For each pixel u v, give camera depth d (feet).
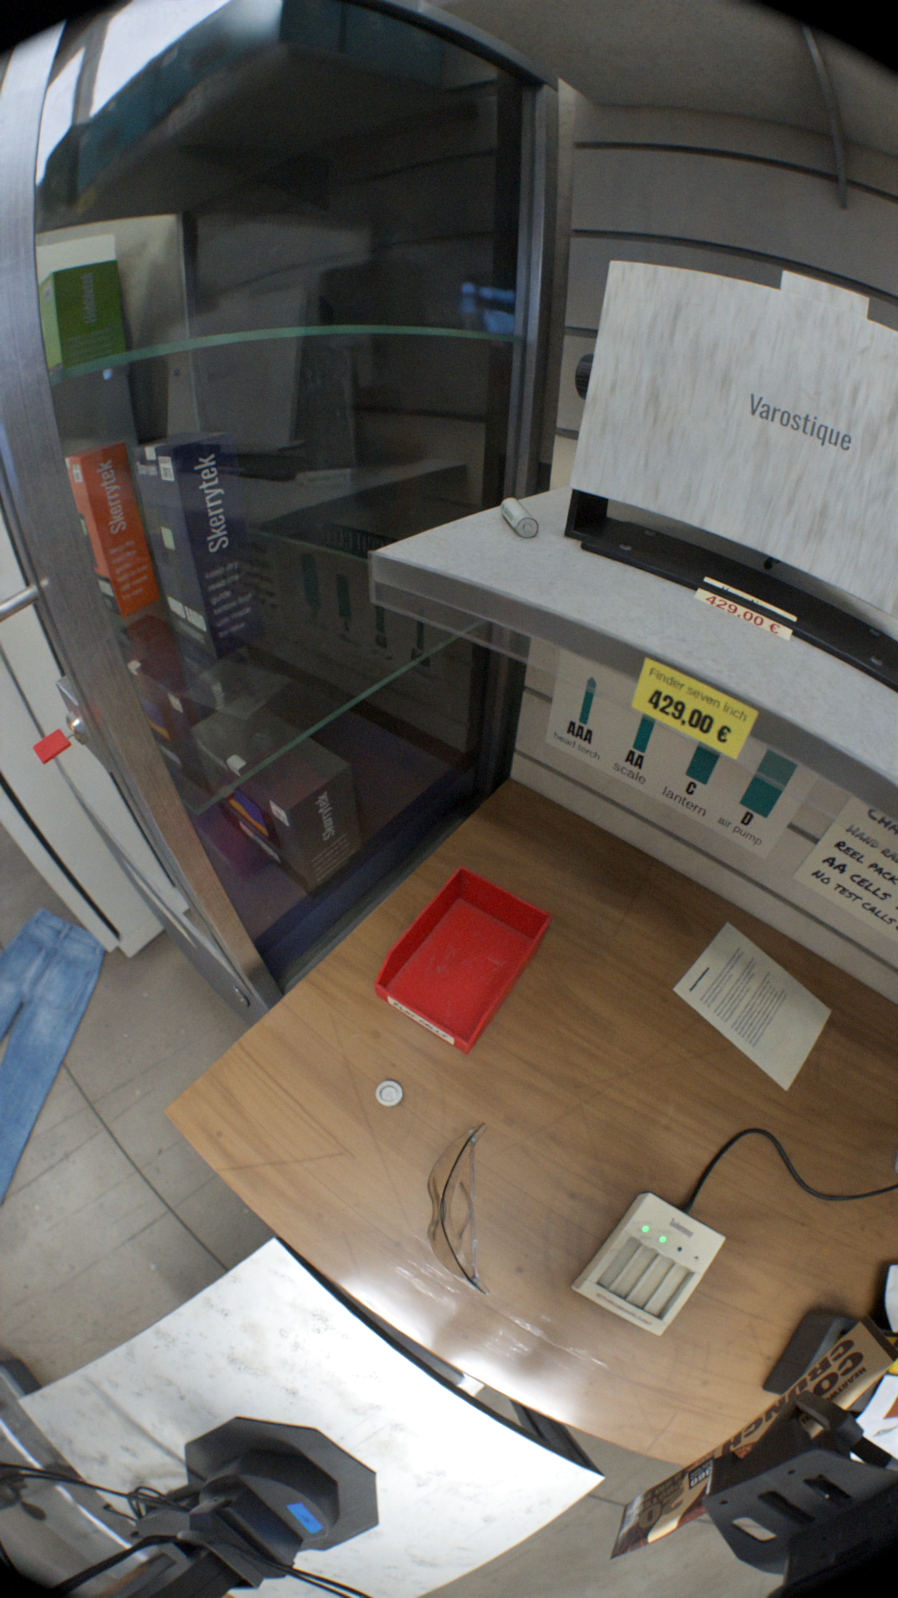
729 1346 0.849
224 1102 1.437
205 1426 0.821
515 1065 1.556
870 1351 0.303
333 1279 1.090
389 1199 1.267
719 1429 0.628
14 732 2.852
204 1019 4.452
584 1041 1.604
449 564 0.916
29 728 2.941
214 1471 0.619
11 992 4.319
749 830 1.715
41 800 3.250
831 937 1.683
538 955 1.822
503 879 2.041
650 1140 1.365
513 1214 1.235
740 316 0.542
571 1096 1.481
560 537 1.050
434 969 1.775
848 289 0.539
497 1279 1.099
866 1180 1.133
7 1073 3.745
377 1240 1.180
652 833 2.046
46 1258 2.649
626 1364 0.871
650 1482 1.444
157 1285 2.741
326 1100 1.468
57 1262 2.654
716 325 0.578
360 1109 1.454
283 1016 1.651
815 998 1.643
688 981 1.734
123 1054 4.128
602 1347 0.923
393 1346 1.160
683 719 0.747
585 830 2.210
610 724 1.876
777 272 0.624
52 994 4.365
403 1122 1.430
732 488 0.736
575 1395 0.816
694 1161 1.302
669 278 0.566
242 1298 1.228
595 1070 1.535
